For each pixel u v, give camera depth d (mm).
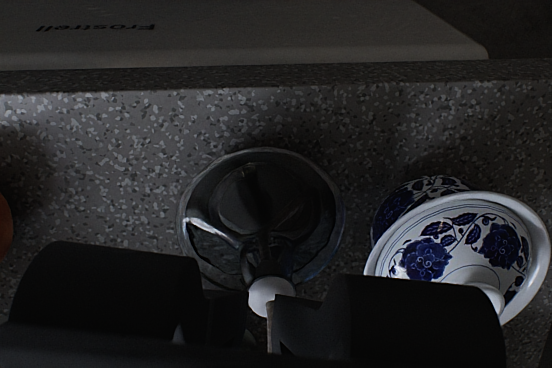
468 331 69
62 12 452
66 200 321
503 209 277
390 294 72
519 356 421
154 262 73
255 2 493
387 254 282
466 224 270
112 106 297
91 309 68
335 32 403
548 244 286
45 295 68
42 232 329
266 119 310
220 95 301
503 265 275
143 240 339
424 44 378
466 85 312
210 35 393
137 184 321
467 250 269
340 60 367
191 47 366
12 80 306
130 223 332
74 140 304
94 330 67
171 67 329
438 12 1222
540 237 286
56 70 322
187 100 300
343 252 358
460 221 270
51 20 428
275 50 366
